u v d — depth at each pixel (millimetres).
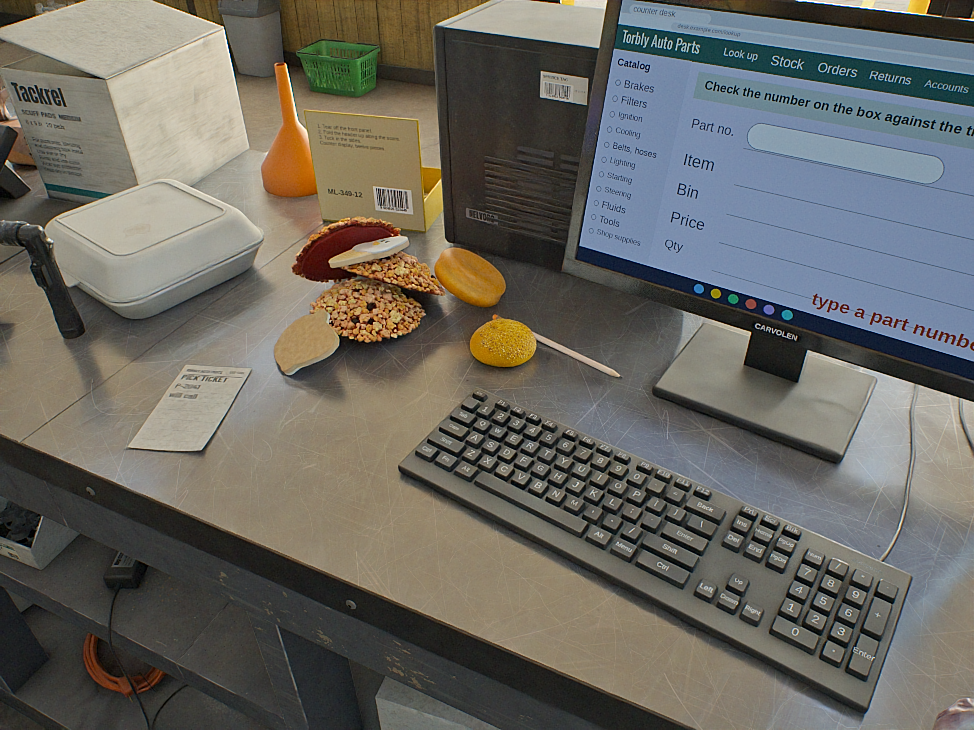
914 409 822
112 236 987
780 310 784
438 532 702
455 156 1030
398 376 883
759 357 849
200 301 1016
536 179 984
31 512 1346
